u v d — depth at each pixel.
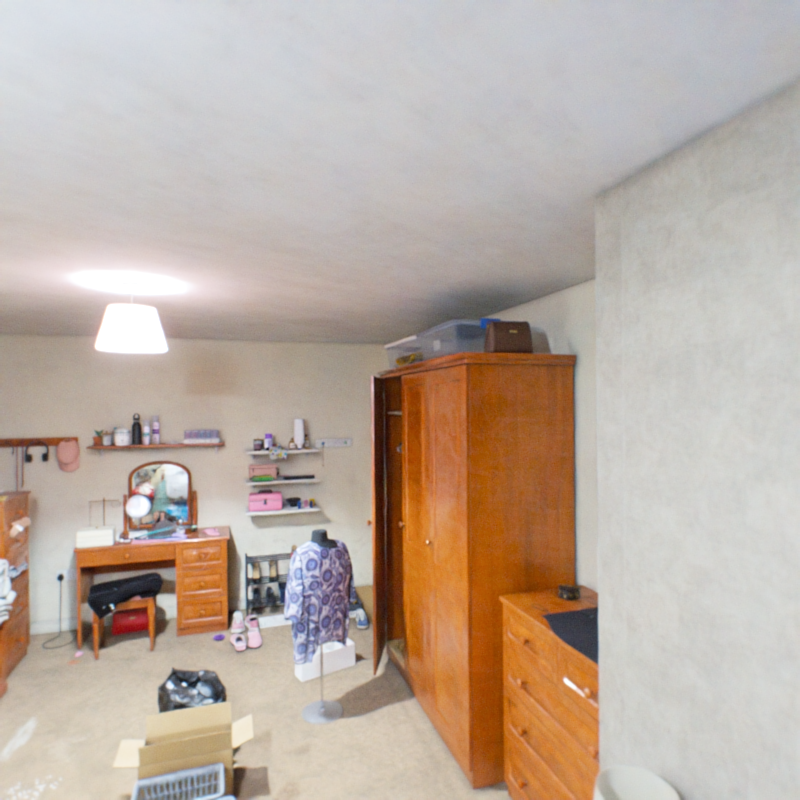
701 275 1.193
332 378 5.035
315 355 4.986
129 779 2.606
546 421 2.636
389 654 3.840
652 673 1.343
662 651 1.311
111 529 4.079
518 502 2.589
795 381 0.997
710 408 1.174
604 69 0.950
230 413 4.756
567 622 2.166
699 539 1.205
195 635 4.238
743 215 1.095
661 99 1.046
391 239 1.916
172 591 4.610
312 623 2.998
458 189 1.475
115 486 4.476
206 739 2.415
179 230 1.798
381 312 3.430
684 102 1.057
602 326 1.510
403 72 0.953
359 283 2.606
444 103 1.053
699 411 1.201
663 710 1.310
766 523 1.054
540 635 2.175
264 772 2.647
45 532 4.321
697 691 1.214
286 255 2.108
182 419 4.635
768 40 0.877
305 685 3.467
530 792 2.261
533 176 1.395
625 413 1.426
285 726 3.025
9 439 4.232
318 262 2.216
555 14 0.814
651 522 1.341
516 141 1.208
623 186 1.425
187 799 2.407
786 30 0.854
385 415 3.885
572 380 2.682
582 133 1.175
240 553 4.782
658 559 1.321
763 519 1.060
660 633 1.317
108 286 2.622
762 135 1.054
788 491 1.012
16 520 3.716
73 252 2.042
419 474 3.133
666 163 1.285
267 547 4.853
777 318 1.029
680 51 0.903
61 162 1.291
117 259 2.144
